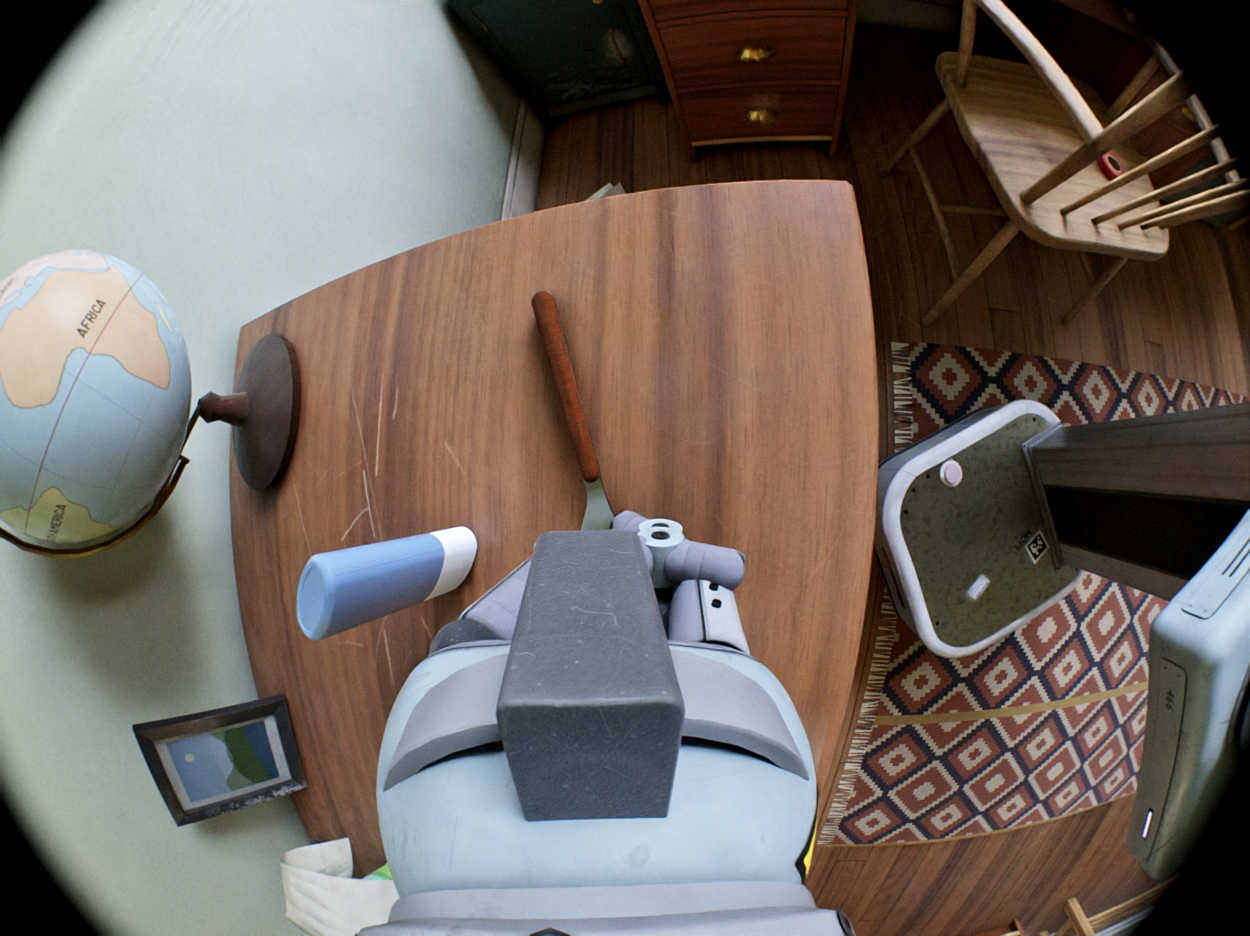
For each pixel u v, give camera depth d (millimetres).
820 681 201
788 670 207
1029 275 701
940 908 687
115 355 148
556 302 251
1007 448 570
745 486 216
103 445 148
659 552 112
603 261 240
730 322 217
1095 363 637
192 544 371
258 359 345
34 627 141
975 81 368
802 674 205
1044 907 482
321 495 331
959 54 322
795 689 206
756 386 213
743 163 953
